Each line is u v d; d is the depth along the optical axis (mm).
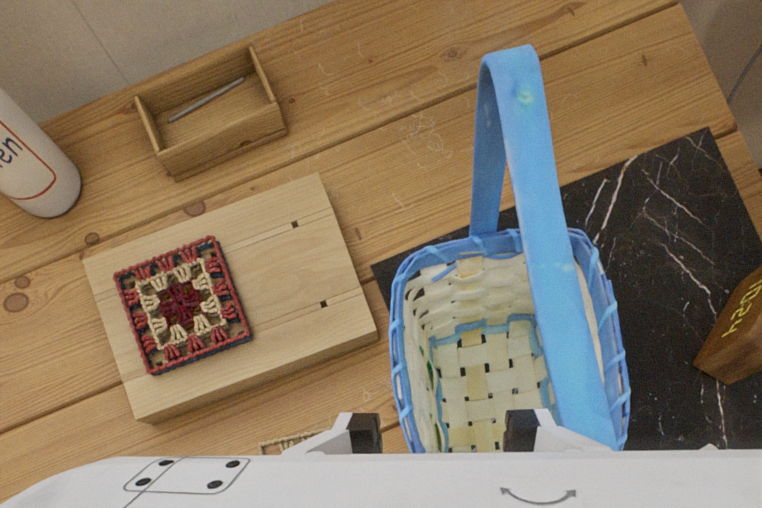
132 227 405
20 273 406
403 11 407
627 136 397
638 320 387
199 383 371
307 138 403
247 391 394
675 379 384
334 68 406
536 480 86
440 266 287
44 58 384
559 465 90
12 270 404
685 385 384
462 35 404
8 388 400
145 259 377
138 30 391
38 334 401
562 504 79
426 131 401
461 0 406
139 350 363
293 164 403
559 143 398
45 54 382
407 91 403
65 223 405
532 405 375
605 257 390
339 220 399
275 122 389
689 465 88
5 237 406
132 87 410
